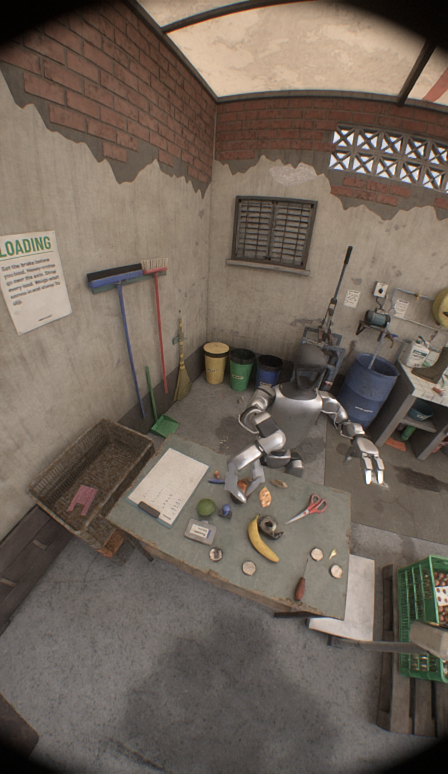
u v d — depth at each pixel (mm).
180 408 2388
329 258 1757
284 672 743
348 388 2002
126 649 796
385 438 1951
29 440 936
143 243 1280
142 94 732
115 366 1426
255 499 828
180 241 1634
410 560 1157
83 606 930
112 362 1388
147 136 911
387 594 996
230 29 550
